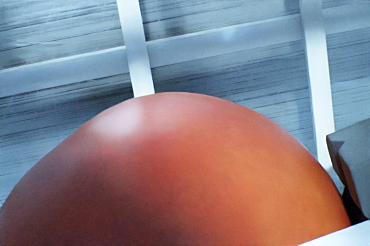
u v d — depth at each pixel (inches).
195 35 4.89
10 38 5.55
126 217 3.40
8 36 5.54
